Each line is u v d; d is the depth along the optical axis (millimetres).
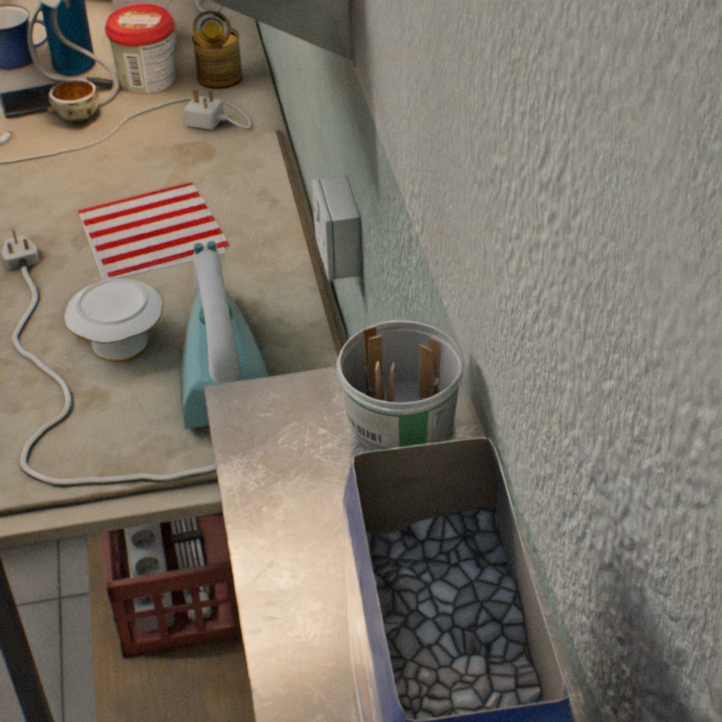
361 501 709
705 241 521
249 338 1600
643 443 631
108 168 2007
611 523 701
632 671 703
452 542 711
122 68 2168
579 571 779
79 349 1696
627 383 641
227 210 1919
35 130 2115
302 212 1911
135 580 1886
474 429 987
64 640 2280
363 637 647
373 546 722
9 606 1598
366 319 1538
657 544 632
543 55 697
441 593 698
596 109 626
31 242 1834
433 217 1055
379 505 713
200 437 1573
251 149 2039
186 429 1583
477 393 988
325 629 853
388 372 1016
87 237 1874
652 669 669
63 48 2207
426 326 985
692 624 601
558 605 841
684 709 629
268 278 1798
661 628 645
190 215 1908
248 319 1734
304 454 971
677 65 522
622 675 723
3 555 2425
